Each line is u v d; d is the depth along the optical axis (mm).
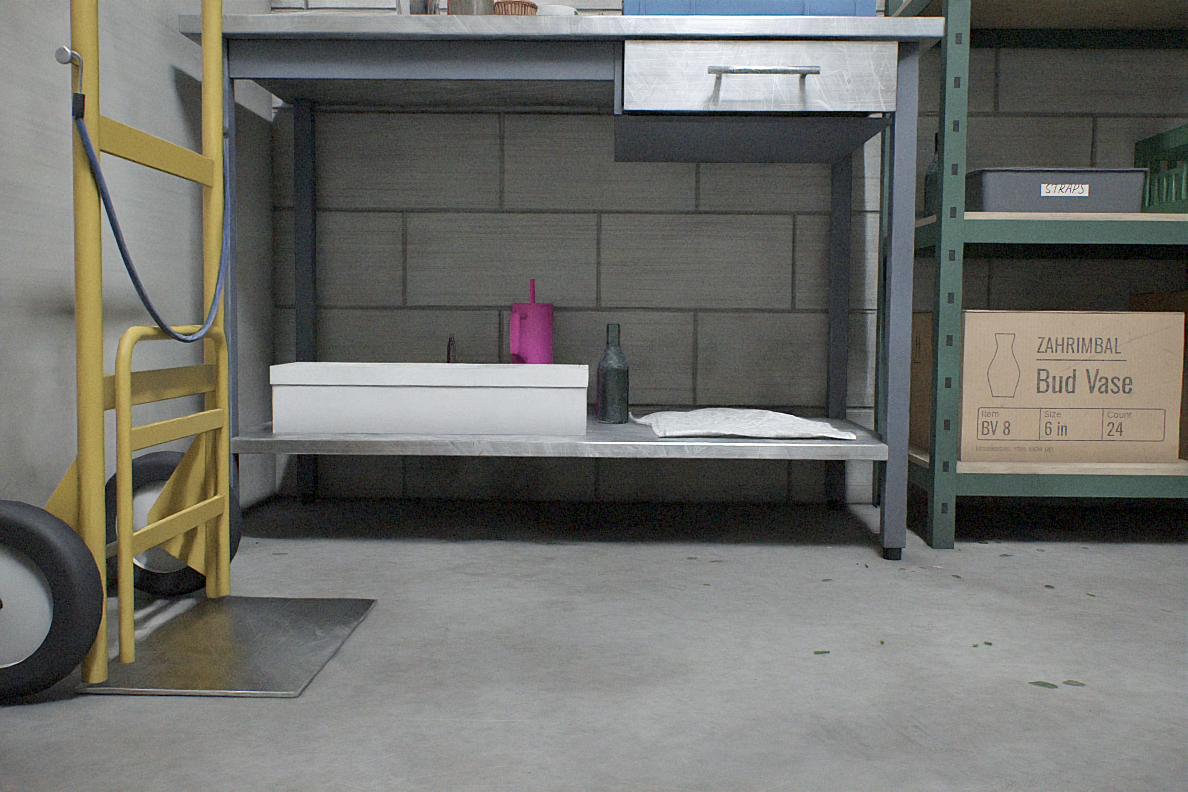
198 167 1390
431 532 2005
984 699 1139
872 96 1733
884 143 2267
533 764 962
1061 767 966
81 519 1121
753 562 1779
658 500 2355
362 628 1380
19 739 1009
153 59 1720
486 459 2355
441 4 2294
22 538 1078
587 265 2325
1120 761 981
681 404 2341
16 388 1336
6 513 1079
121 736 1018
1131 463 1946
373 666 1230
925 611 1485
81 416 1113
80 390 1111
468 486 2360
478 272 2329
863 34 1716
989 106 2290
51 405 1419
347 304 2338
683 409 2342
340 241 2330
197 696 1127
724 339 2330
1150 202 2122
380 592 1562
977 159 2298
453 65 1763
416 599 1525
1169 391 1945
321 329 2343
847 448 1789
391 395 1879
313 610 1438
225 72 1765
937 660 1270
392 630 1372
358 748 995
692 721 1069
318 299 2338
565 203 2317
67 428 1461
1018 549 1900
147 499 1501
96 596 1097
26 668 1087
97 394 1116
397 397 1879
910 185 1759
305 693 1139
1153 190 2110
